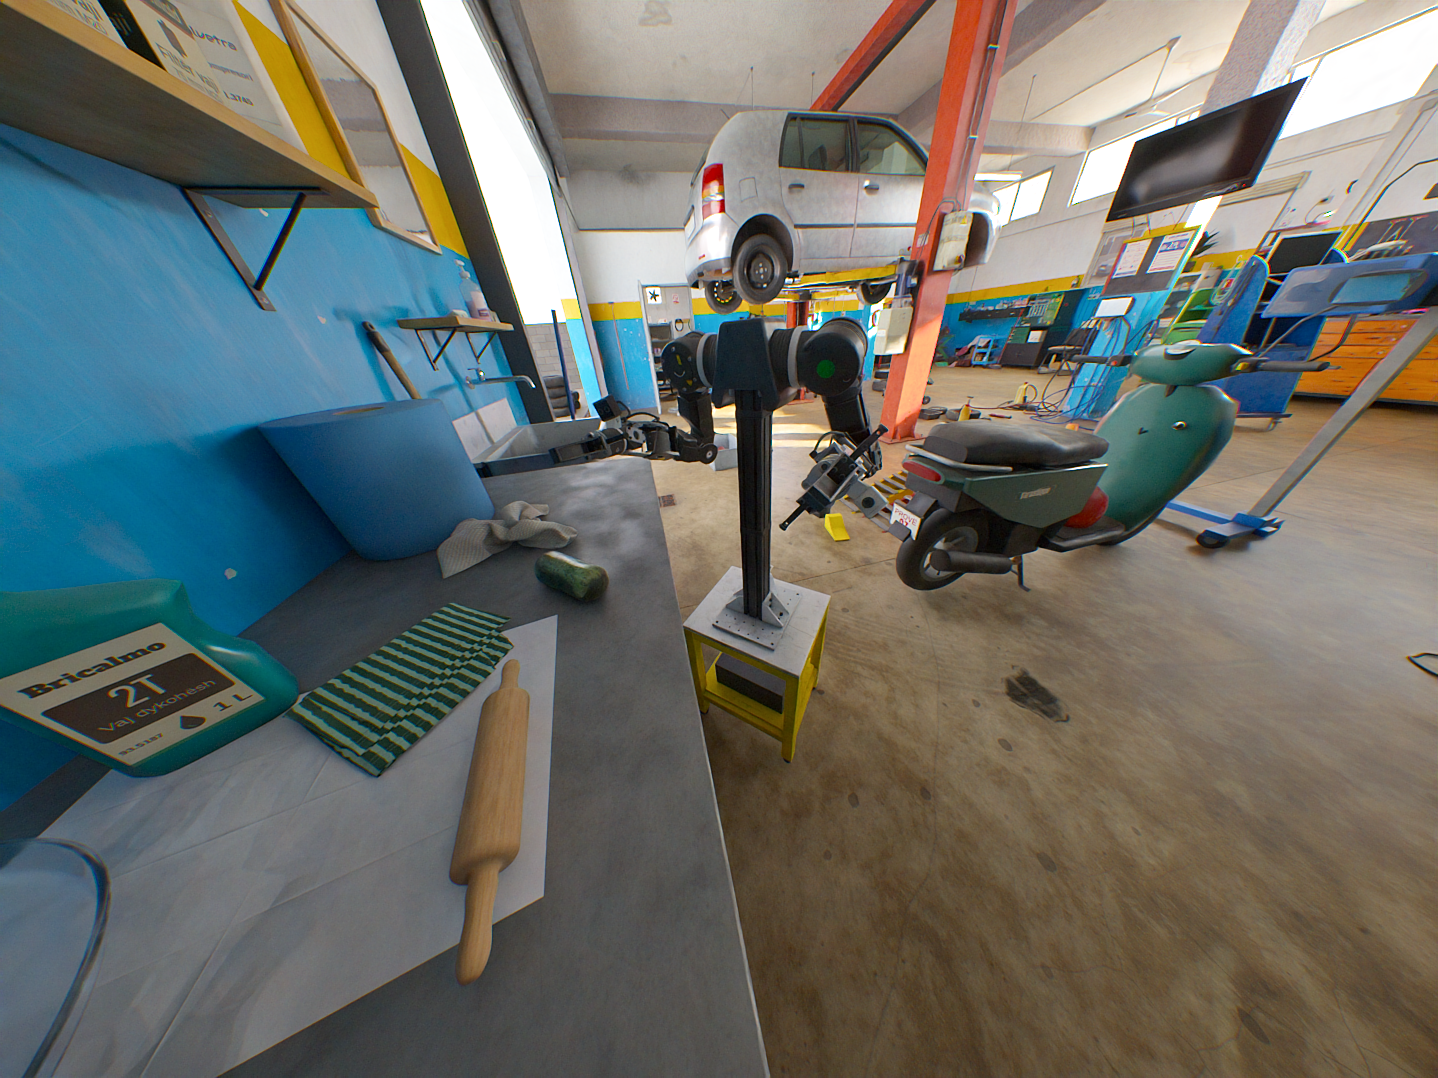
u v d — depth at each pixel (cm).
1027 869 80.8
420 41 118.8
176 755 31.1
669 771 28.8
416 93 123.9
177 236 49.3
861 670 130.3
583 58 410.1
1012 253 829.9
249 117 47.0
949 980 68.0
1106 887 77.5
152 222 46.9
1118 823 86.9
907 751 104.7
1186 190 297.8
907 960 70.5
